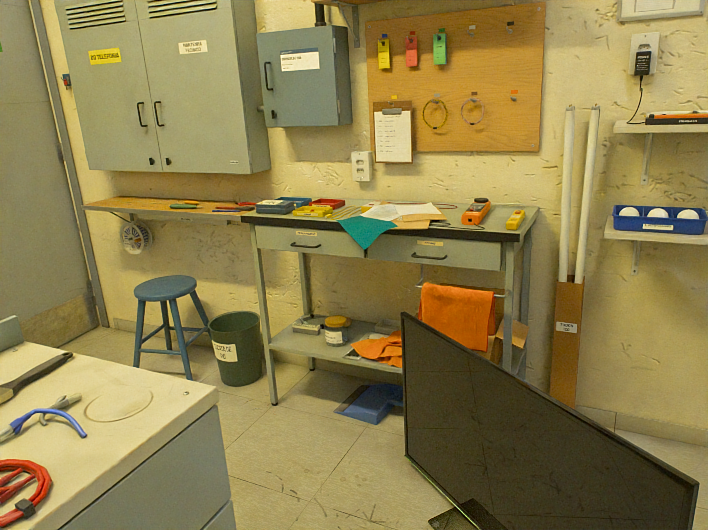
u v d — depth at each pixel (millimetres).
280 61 2140
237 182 2571
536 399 1305
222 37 2187
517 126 1933
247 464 2041
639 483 1090
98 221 3084
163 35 2310
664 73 1710
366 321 2490
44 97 2904
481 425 1522
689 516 1004
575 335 1965
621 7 1701
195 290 2728
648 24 1690
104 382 820
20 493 598
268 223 2084
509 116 1935
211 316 2919
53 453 662
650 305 1935
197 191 2696
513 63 1877
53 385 820
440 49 1941
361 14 2072
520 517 1449
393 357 2086
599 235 1939
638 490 1096
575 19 1771
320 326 2426
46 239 2967
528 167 1975
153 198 2805
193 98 2342
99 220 3078
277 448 2121
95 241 3148
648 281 1914
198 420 763
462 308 1780
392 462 2006
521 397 1351
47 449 670
